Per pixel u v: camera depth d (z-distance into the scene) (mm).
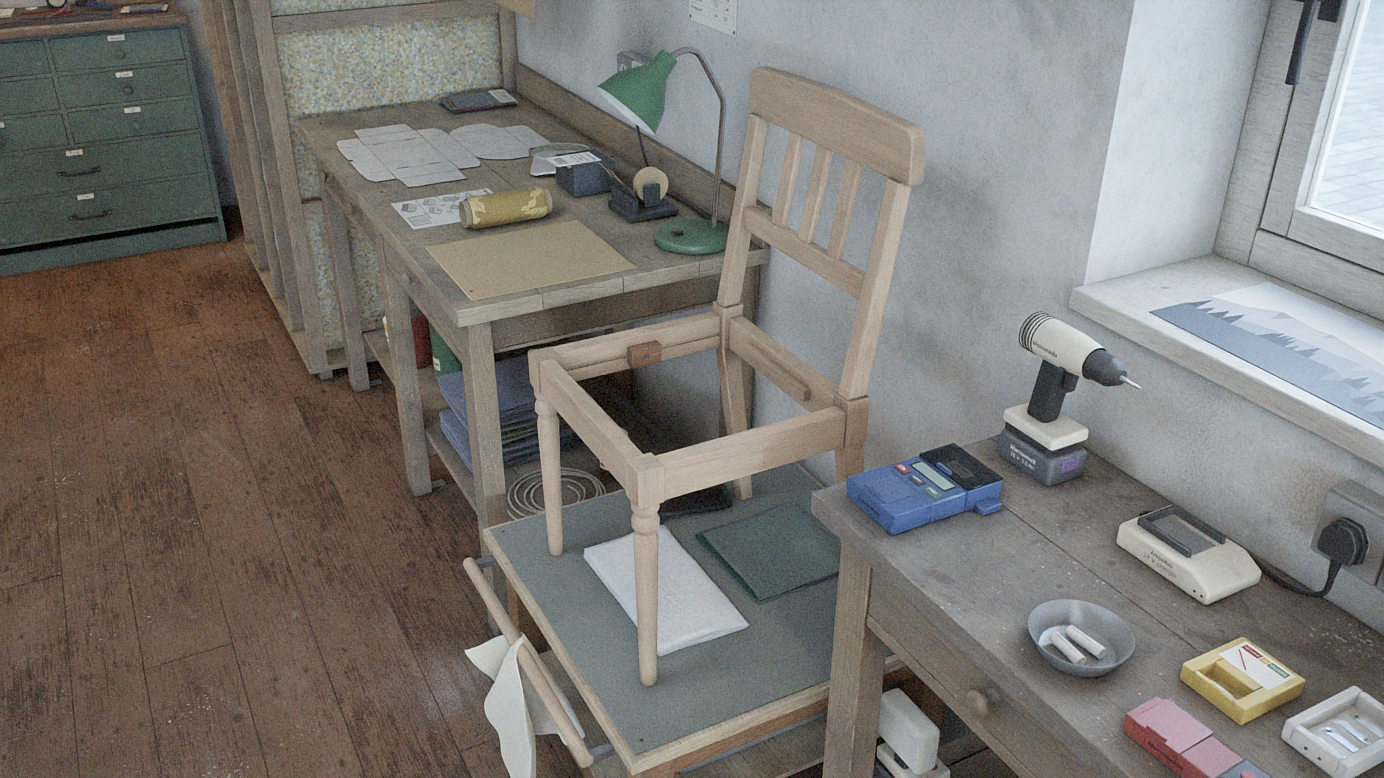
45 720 2431
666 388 3156
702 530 2318
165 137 4547
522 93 3588
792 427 1823
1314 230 1650
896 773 1824
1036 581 1476
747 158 2068
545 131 3249
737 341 2172
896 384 2182
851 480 1620
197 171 4656
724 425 2744
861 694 1735
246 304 4280
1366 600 1402
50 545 2970
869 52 2030
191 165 4636
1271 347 1516
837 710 1797
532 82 3489
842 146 1836
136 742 2377
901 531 1563
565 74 3300
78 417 3546
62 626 2694
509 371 3025
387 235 2593
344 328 3593
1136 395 1657
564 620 2076
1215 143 1705
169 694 2499
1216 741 1198
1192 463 1594
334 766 2321
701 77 2591
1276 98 1655
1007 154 1781
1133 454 1687
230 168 5154
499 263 2399
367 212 2734
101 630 2682
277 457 3345
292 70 3352
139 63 4394
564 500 2801
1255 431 1490
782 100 1962
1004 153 1786
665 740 1823
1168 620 1409
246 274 4529
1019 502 1632
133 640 2651
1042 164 1720
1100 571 1494
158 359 3888
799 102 1917
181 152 4597
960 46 1821
